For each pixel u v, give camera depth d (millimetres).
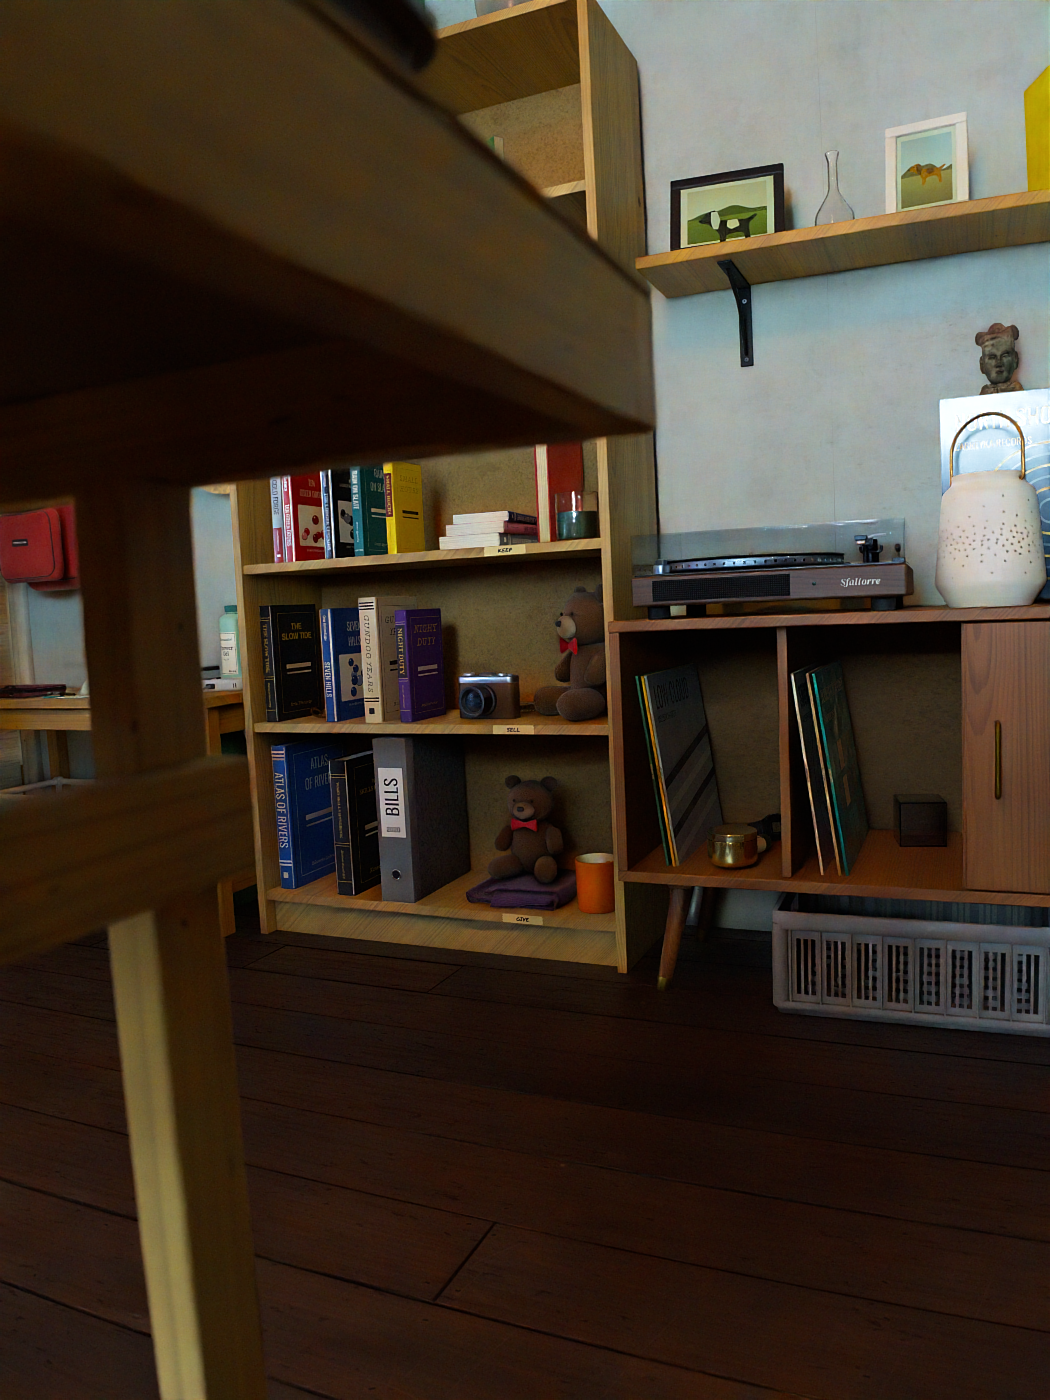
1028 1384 791
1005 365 1572
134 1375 852
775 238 1657
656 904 1948
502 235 205
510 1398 814
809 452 1863
